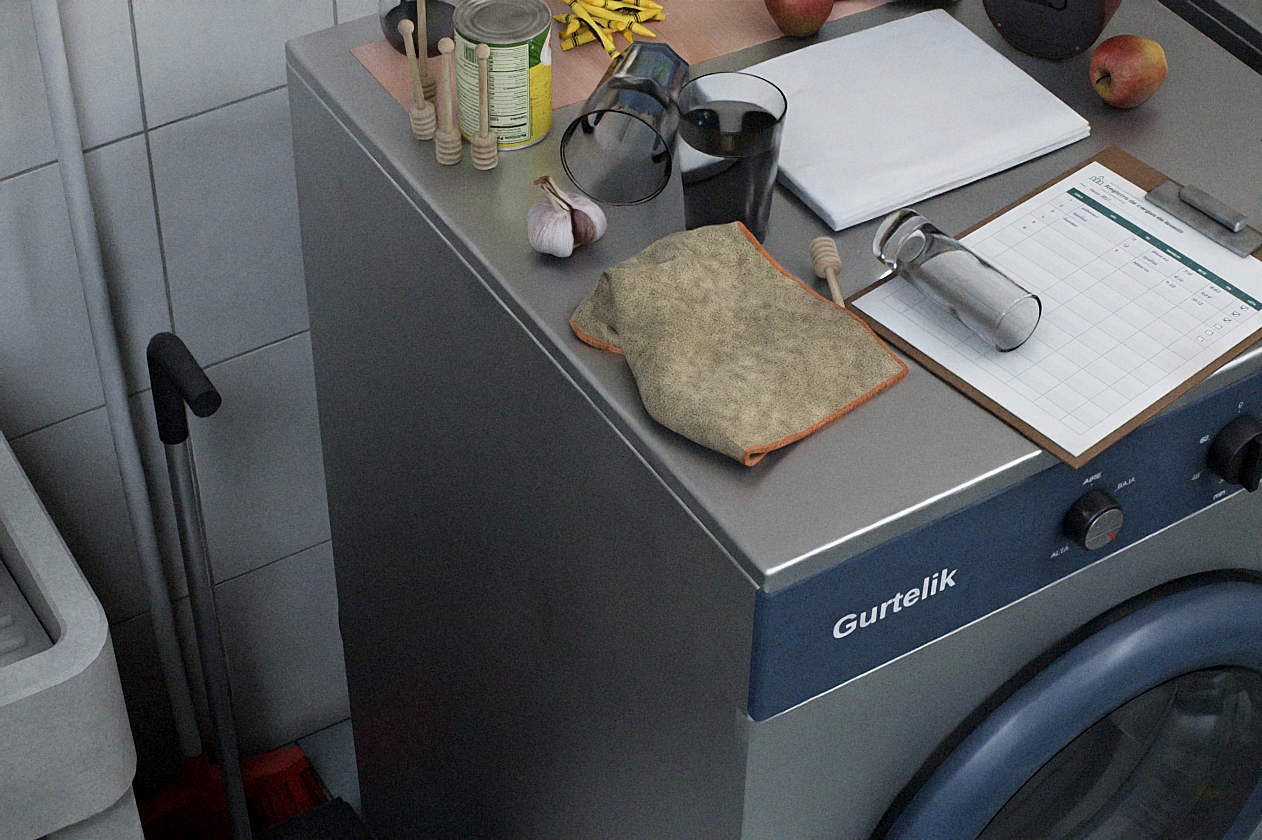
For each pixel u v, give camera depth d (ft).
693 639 5.340
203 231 7.359
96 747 5.544
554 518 5.844
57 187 6.951
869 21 6.520
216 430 7.881
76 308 7.258
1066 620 5.698
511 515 6.108
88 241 6.856
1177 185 5.931
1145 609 5.818
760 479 5.101
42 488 7.611
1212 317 5.517
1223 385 5.435
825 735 5.405
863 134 6.015
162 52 6.873
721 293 5.469
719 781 5.495
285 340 7.816
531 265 5.663
